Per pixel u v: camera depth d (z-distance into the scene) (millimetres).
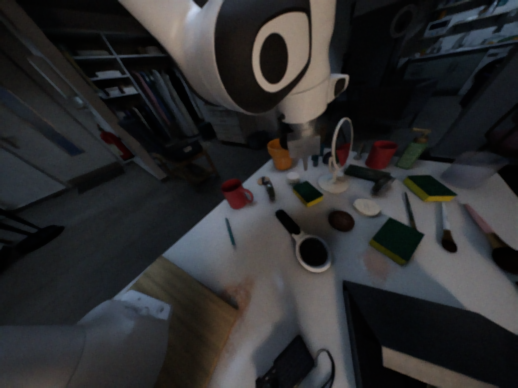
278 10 93
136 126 1187
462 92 3153
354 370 204
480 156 1368
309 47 125
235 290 308
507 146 948
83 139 2608
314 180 561
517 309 224
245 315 273
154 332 242
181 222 1492
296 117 207
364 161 606
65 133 2431
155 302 298
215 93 141
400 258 284
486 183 418
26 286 1198
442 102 3033
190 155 1704
